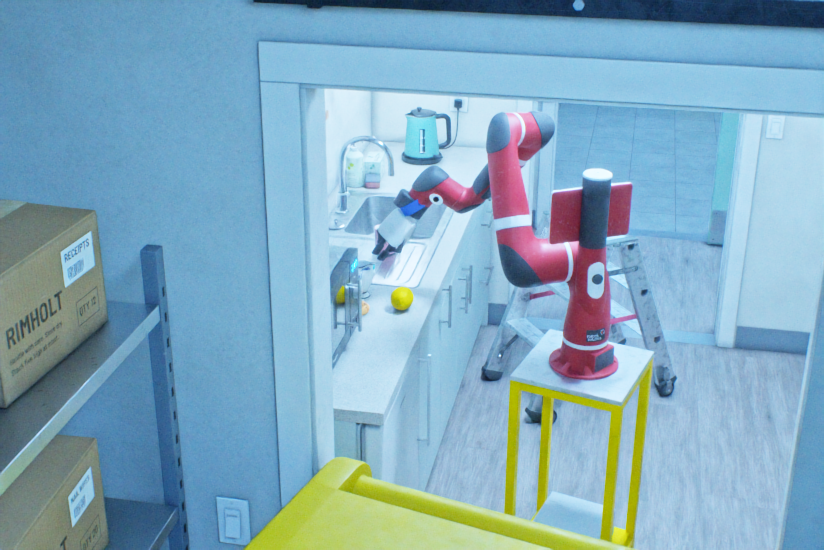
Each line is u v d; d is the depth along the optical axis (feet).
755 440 15.578
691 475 14.813
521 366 11.395
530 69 6.245
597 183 10.556
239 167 6.875
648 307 16.029
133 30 6.664
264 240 7.036
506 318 16.705
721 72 6.044
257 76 6.621
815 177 16.722
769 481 14.697
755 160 16.765
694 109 6.183
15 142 7.119
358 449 10.752
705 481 14.691
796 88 5.999
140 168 7.013
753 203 17.061
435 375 13.862
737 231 17.244
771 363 17.560
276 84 6.578
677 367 17.434
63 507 6.107
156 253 6.432
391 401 10.773
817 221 16.973
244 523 7.922
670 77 6.109
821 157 16.590
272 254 7.022
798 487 6.741
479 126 17.451
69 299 5.936
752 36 5.975
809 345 6.958
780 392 16.759
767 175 16.853
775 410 16.296
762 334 17.833
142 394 7.687
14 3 6.750
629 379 11.165
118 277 7.358
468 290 16.109
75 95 6.907
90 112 6.931
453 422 15.970
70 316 5.965
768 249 17.294
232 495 7.871
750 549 13.433
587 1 5.937
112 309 6.499
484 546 6.657
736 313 17.766
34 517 5.809
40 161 7.137
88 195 7.163
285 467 7.641
